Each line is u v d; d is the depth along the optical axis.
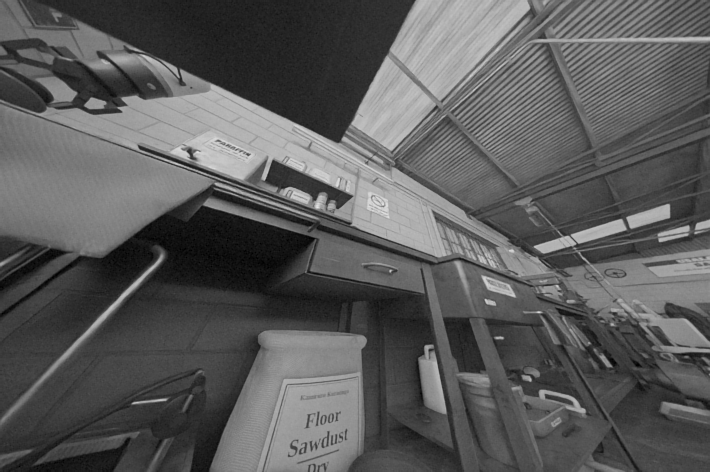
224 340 0.670
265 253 0.705
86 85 0.377
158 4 0.128
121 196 0.224
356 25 0.132
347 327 0.926
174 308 0.644
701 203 3.708
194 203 0.315
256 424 0.417
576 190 3.318
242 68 0.159
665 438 0.886
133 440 0.429
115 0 0.128
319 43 0.142
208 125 1.203
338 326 0.921
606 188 3.304
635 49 1.738
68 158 0.211
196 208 0.315
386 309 0.936
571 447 0.545
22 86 0.311
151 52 0.152
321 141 1.649
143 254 0.679
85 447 0.395
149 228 0.549
